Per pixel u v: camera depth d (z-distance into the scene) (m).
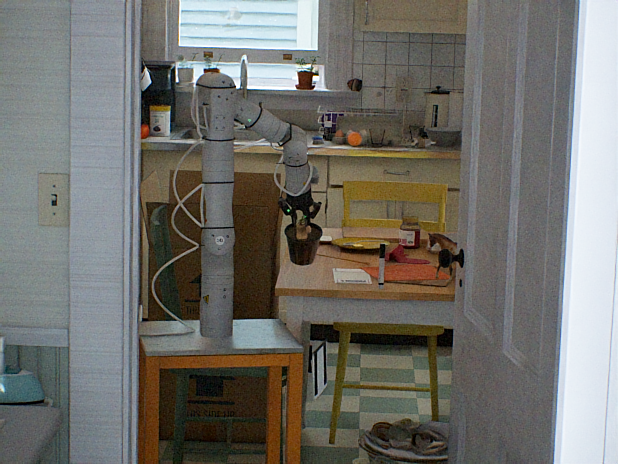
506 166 3.996
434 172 7.118
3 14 3.356
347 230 5.805
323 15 7.662
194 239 5.675
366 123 7.339
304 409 6.004
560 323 3.568
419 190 6.076
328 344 7.315
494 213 4.158
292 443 4.560
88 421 3.487
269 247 5.681
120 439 3.492
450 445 4.591
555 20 3.627
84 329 3.451
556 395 3.597
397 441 5.358
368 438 5.433
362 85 7.664
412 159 7.111
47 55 3.368
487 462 4.172
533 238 3.800
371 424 6.093
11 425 2.966
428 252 5.520
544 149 3.712
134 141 3.444
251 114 4.570
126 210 3.421
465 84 4.420
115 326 3.447
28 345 3.475
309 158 7.126
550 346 3.618
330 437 5.830
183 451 5.151
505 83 3.999
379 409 6.296
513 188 3.940
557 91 3.569
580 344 0.545
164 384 5.785
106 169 3.388
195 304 5.742
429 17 7.290
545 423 3.656
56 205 3.418
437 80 7.647
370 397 6.462
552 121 3.600
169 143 7.090
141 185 5.734
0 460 2.764
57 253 3.442
